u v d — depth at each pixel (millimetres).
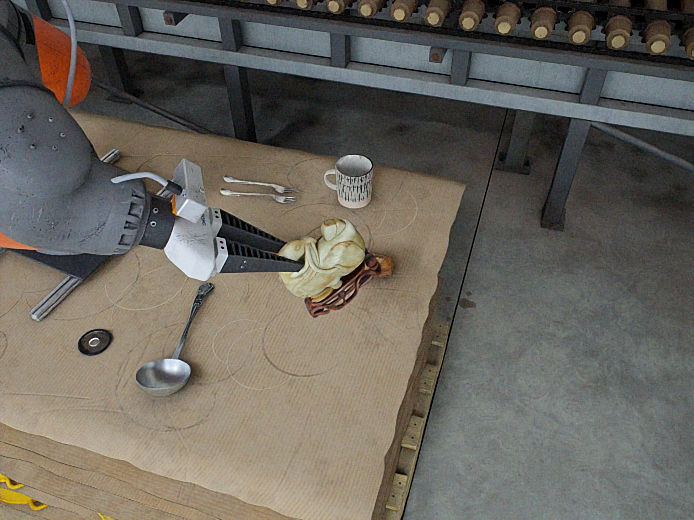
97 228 646
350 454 1005
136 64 3511
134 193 667
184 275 1293
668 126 2076
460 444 1835
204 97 3246
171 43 2489
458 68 2172
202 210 674
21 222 599
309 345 1161
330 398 1079
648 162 2789
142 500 1195
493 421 1886
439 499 1719
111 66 3101
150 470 1011
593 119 2143
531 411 1908
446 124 3031
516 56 1786
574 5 1659
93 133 1672
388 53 2287
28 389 1102
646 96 2094
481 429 1868
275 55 2397
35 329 1198
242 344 1165
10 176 565
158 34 2541
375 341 1165
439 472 1774
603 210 2564
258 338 1174
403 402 1471
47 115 597
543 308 2198
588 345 2081
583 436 1847
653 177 2713
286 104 3185
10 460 1383
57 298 1235
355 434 1030
